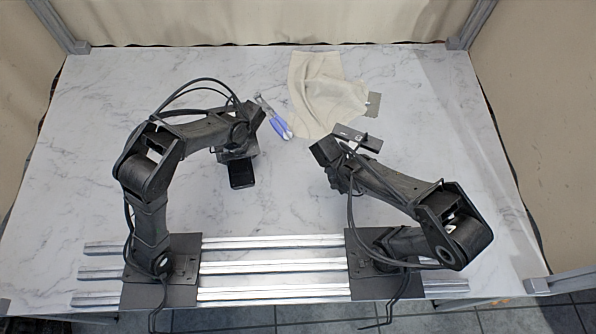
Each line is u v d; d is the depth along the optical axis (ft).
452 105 3.978
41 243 3.166
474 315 5.093
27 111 3.597
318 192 3.448
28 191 3.396
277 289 2.926
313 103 3.936
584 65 2.748
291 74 4.138
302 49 4.339
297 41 4.356
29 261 3.092
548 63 3.132
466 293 3.034
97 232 3.221
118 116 3.822
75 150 3.615
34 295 2.963
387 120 3.865
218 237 3.220
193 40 4.274
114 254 3.120
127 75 4.091
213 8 3.883
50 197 3.372
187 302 2.846
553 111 3.058
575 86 2.829
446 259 1.866
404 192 1.990
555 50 3.055
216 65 4.191
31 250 3.136
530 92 3.351
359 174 2.287
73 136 3.693
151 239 2.378
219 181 3.483
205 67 4.173
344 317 5.044
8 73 3.329
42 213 3.296
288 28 4.187
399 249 2.383
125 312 5.023
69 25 4.047
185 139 2.049
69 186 3.428
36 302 2.939
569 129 2.913
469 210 1.858
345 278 3.072
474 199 3.445
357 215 3.344
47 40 3.889
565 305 5.185
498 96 3.841
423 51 4.361
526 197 3.396
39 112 3.748
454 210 1.854
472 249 1.779
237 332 4.928
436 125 3.846
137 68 4.144
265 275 3.071
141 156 2.045
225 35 4.260
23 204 3.334
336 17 4.024
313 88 3.868
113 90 3.985
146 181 1.944
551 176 3.081
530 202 3.359
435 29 4.257
